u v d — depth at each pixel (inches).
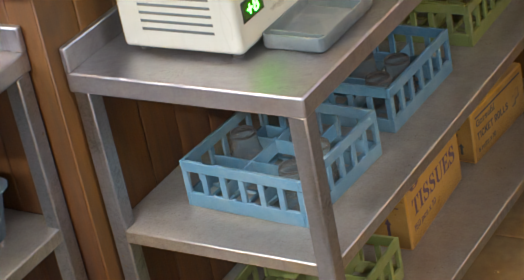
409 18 133.02
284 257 103.08
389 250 117.18
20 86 103.22
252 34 100.73
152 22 102.64
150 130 114.25
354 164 109.82
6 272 104.86
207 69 100.52
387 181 109.51
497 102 135.50
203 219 109.49
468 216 126.52
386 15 103.15
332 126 113.60
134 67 102.94
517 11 130.98
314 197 98.36
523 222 134.10
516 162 132.82
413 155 112.15
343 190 108.95
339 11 104.41
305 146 96.44
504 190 129.09
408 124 116.50
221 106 98.16
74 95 105.75
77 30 105.21
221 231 107.57
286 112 95.50
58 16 103.21
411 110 117.42
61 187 109.00
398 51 128.17
